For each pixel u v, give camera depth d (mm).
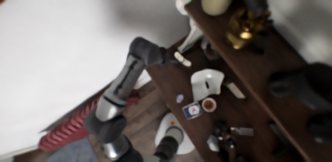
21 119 1004
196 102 714
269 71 374
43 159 1986
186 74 782
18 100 821
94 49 814
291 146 621
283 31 371
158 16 883
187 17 1087
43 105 1009
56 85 899
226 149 693
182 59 681
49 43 623
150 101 1826
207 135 718
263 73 376
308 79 252
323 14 277
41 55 652
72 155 1910
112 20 709
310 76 253
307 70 255
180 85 779
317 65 253
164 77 802
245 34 326
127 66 369
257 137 677
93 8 599
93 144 1884
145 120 1803
